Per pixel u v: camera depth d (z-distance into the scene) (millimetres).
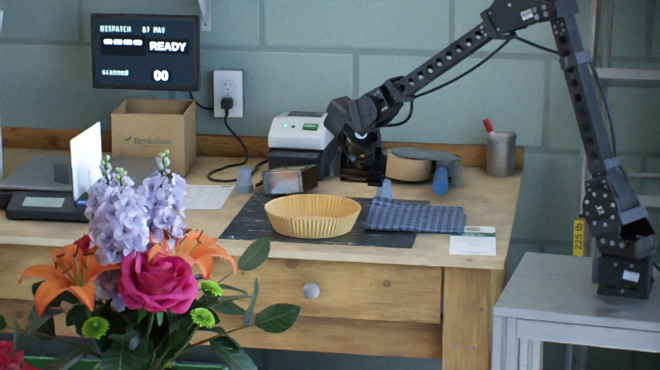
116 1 3987
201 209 3549
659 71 3628
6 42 4068
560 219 3911
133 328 1960
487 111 3882
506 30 2998
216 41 3964
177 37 3847
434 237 3337
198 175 3832
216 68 3981
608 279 2917
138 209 1923
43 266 1943
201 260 1938
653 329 2794
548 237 3927
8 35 4061
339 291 3287
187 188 3718
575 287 2972
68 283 1946
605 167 2927
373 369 4091
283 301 3315
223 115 3962
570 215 3904
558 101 3844
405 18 3865
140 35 3862
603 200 2914
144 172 3638
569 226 3911
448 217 3444
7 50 4072
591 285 2983
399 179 3728
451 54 3149
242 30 3946
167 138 3789
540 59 3830
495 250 3246
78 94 4064
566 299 2908
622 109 3820
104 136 4053
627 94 3810
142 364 1898
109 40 3879
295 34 3924
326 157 3773
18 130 4092
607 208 2912
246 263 2067
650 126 3818
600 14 3779
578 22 3792
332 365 4109
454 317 3259
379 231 3376
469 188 3706
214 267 3325
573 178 3882
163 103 3941
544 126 3866
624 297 2917
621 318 2810
